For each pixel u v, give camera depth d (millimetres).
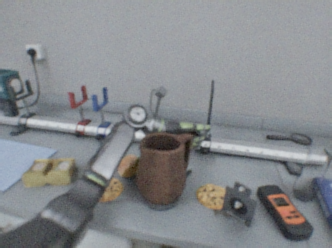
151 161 495
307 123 946
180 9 867
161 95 552
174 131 610
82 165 714
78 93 1121
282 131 983
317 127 946
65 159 671
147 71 1003
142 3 883
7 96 834
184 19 880
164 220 535
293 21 816
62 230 368
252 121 988
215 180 674
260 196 598
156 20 901
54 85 1126
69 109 1115
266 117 974
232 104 999
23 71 1123
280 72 902
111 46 983
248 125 1000
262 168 738
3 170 667
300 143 885
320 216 565
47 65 1083
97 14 933
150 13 893
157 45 944
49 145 811
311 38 829
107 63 1021
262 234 511
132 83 1043
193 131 655
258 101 971
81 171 687
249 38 868
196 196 611
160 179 506
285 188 655
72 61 1049
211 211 566
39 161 661
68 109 1114
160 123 591
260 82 934
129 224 521
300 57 864
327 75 875
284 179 691
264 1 805
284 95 939
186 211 562
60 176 614
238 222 539
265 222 542
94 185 474
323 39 824
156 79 1012
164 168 498
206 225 527
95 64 1034
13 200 572
